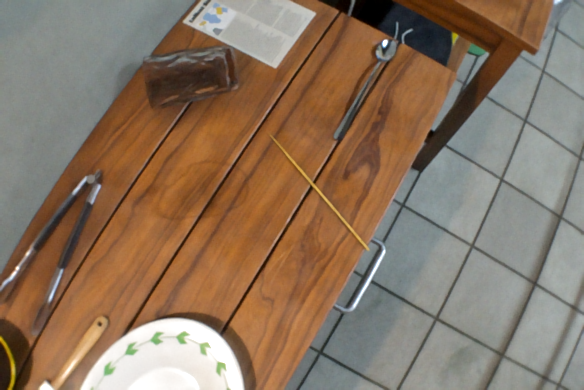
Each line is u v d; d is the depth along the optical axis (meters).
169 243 0.662
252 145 0.706
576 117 1.590
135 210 0.673
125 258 0.654
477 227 1.461
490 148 1.537
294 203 0.685
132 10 0.632
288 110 0.724
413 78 0.748
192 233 0.668
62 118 0.619
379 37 0.767
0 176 0.545
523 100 1.596
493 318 1.384
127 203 0.676
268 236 0.670
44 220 0.663
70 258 0.650
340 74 0.744
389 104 0.733
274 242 0.669
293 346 0.631
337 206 0.686
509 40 0.794
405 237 1.445
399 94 0.738
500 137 1.551
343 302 1.386
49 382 0.595
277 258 0.662
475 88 1.000
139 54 0.718
